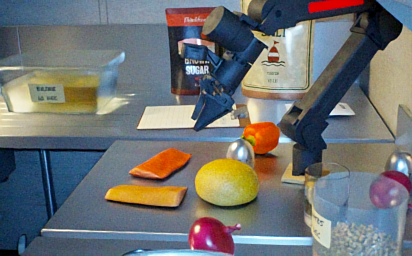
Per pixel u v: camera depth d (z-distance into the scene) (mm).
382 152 1262
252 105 1679
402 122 1249
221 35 953
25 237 1771
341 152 1269
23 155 2182
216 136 1403
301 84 1706
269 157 1250
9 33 2015
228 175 1003
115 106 1710
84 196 1073
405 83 1288
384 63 1525
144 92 1875
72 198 1065
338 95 1079
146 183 1126
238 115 1566
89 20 1984
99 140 1436
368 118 1518
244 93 1787
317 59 1922
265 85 1730
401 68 1328
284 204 1015
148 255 657
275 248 866
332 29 1885
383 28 1054
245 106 1592
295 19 992
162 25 1944
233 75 989
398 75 1358
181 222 958
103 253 865
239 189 995
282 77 1708
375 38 1082
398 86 1358
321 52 1913
